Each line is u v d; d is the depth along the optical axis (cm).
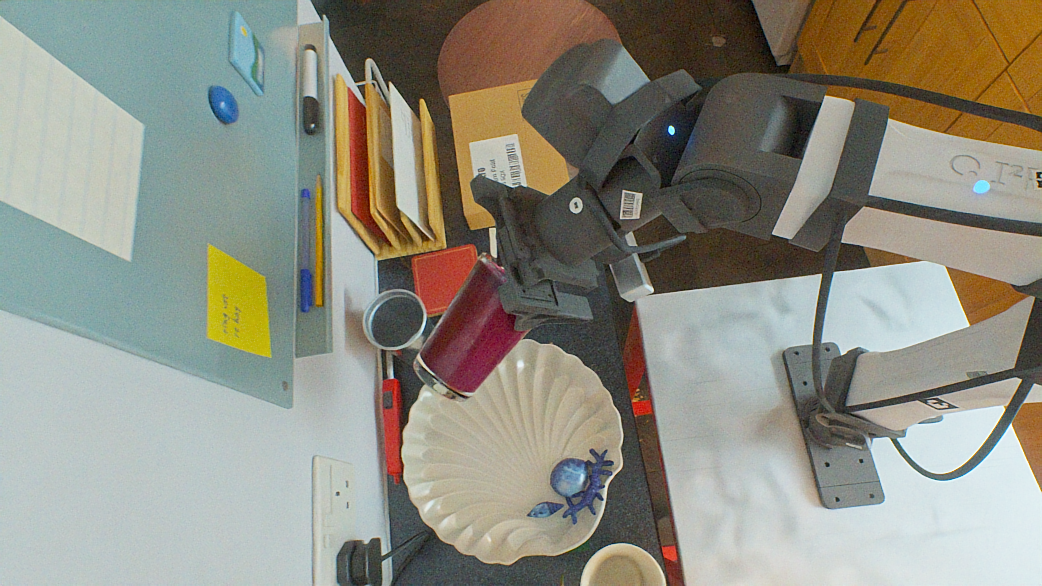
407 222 75.1
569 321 46.5
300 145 59.9
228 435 40.7
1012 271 27.6
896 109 142.5
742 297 72.2
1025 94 106.9
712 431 66.6
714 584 60.9
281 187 54.4
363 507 63.4
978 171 25.8
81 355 29.6
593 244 38.8
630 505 68.4
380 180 74.9
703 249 178.5
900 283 71.3
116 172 33.0
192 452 36.6
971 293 127.7
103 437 30.1
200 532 36.2
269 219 50.9
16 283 26.1
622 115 29.4
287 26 62.7
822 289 31.3
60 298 28.1
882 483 63.2
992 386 38.2
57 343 28.4
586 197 36.9
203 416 38.3
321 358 58.9
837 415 51.3
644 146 31.2
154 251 35.1
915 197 26.2
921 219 26.9
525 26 129.5
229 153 45.9
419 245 81.2
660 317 72.1
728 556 61.7
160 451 33.9
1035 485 62.1
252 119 50.8
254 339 44.7
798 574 60.6
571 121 31.3
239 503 40.7
